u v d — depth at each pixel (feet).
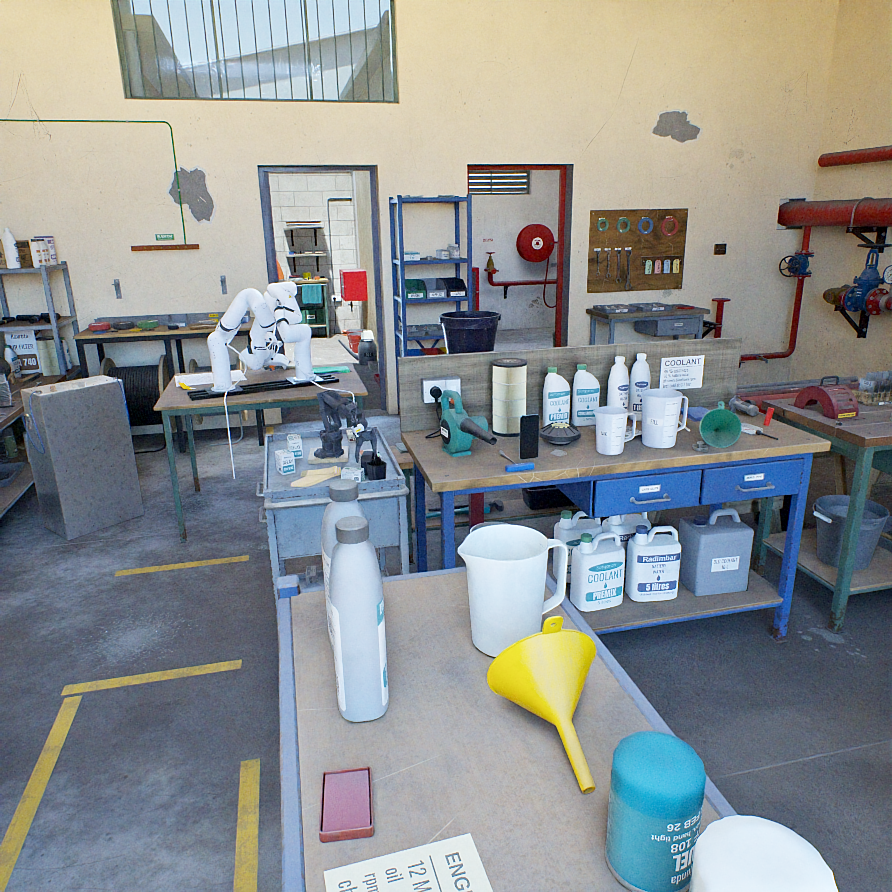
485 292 35.383
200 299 18.573
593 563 8.711
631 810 1.926
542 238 34.415
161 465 16.718
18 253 16.403
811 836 6.423
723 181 20.984
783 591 9.116
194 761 7.472
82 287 17.839
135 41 17.365
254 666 9.055
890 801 6.786
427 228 19.389
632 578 9.086
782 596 9.144
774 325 22.855
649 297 21.540
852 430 8.845
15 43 16.039
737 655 9.078
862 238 19.341
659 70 19.579
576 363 9.415
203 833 6.586
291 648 3.189
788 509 12.399
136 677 8.876
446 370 9.024
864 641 9.319
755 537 12.375
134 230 17.730
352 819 2.223
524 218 34.733
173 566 11.746
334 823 2.209
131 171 17.330
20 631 9.949
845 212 19.290
